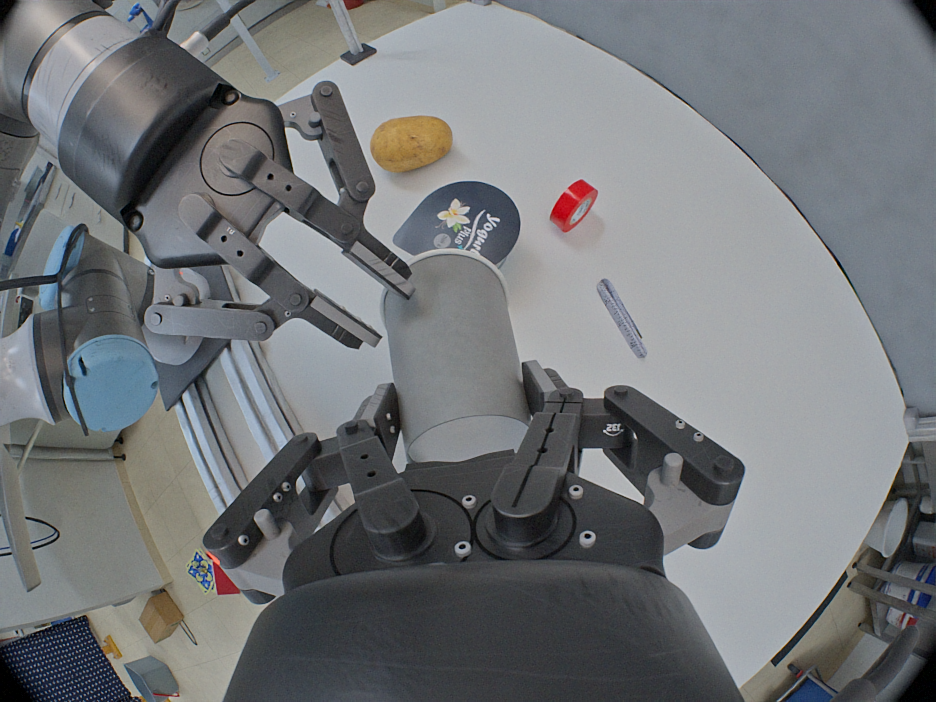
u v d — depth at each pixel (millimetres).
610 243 346
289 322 372
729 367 298
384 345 350
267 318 123
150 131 62
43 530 481
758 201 334
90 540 718
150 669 751
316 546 60
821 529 226
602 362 319
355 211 135
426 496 75
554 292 341
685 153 363
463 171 389
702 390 298
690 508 60
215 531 60
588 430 107
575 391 112
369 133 428
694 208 343
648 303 326
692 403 297
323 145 127
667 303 323
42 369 102
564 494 68
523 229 361
